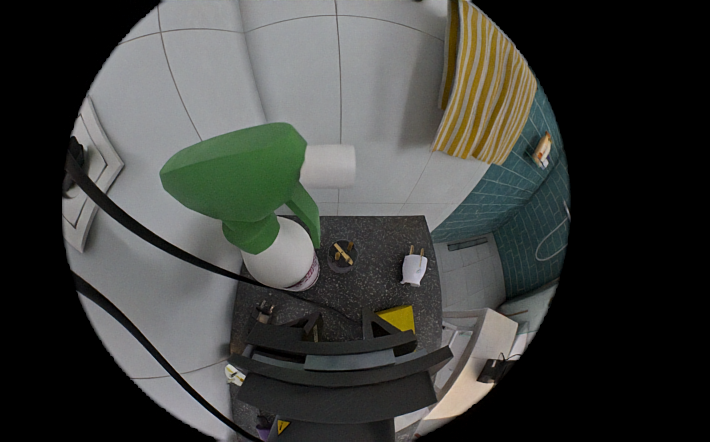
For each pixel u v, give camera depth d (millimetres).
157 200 83
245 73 188
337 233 254
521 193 289
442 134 212
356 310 174
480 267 698
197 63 80
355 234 249
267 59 189
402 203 557
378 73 202
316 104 282
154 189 79
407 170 412
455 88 113
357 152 385
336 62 196
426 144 320
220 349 115
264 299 193
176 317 74
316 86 246
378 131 322
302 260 115
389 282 192
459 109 150
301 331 57
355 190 518
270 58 187
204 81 107
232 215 56
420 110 246
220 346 119
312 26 129
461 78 95
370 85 229
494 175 308
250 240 73
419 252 212
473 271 709
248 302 189
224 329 144
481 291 560
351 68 203
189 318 92
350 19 108
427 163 372
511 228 528
